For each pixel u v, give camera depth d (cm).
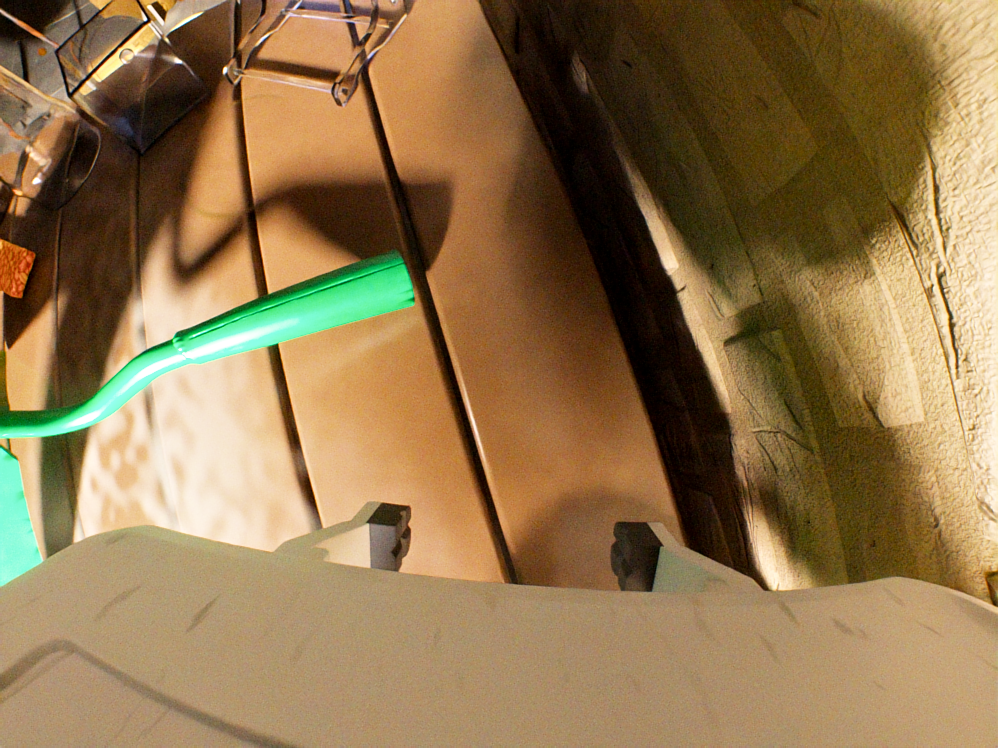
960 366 8.3
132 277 22.0
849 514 14.7
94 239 22.6
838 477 15.1
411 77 22.2
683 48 15.9
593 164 31.1
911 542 11.2
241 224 21.7
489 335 19.9
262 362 20.6
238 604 5.5
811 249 13.6
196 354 15.2
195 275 21.5
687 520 33.8
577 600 6.2
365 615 5.6
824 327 14.1
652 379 32.8
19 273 21.6
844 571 15.3
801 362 16.0
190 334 15.0
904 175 8.5
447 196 21.0
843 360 13.5
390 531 10.3
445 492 19.2
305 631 5.1
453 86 21.9
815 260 13.6
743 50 12.6
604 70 23.4
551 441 19.1
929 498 10.1
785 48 10.8
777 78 11.9
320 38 23.2
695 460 29.1
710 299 21.3
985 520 7.8
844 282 12.5
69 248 22.8
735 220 17.5
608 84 23.7
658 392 32.5
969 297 7.5
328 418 20.0
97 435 20.8
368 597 6.0
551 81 32.9
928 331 9.4
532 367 19.6
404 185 21.3
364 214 21.2
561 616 5.8
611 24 20.6
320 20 23.4
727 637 5.2
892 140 8.4
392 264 17.2
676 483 34.2
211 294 21.3
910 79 7.0
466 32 22.4
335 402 20.0
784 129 12.6
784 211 14.3
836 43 8.6
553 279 20.1
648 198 24.4
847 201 11.2
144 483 20.2
